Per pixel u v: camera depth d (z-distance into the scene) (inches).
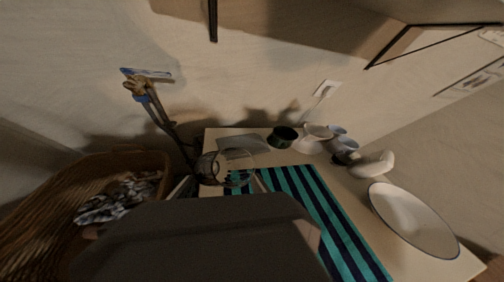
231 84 15.69
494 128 24.66
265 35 11.78
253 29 11.25
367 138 40.68
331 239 9.66
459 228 28.41
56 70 11.53
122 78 13.04
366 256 9.19
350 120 28.54
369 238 10.19
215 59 12.89
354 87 19.61
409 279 8.62
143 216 2.37
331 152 17.25
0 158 14.44
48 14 8.69
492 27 9.68
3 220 12.05
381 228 10.97
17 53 10.13
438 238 10.15
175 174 39.87
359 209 12.01
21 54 10.22
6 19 8.58
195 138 21.56
